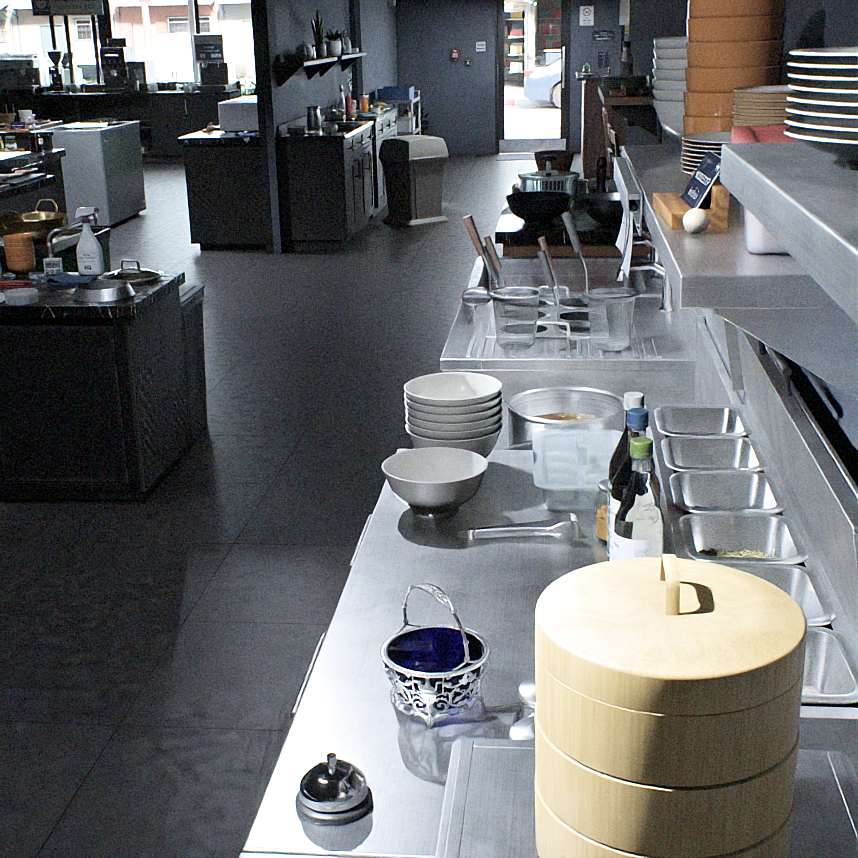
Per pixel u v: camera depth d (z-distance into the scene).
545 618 0.936
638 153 2.099
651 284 4.246
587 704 0.889
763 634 0.892
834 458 1.416
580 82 16.658
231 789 2.986
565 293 4.132
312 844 1.320
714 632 0.890
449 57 16.729
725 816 0.890
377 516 2.195
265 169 9.818
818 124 0.808
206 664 3.575
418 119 15.216
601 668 0.873
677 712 0.861
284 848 1.315
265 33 9.499
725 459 2.157
